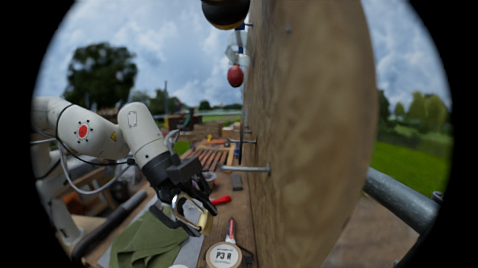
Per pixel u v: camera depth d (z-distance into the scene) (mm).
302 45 70
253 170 182
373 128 64
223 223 413
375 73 57
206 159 1069
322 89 57
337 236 84
